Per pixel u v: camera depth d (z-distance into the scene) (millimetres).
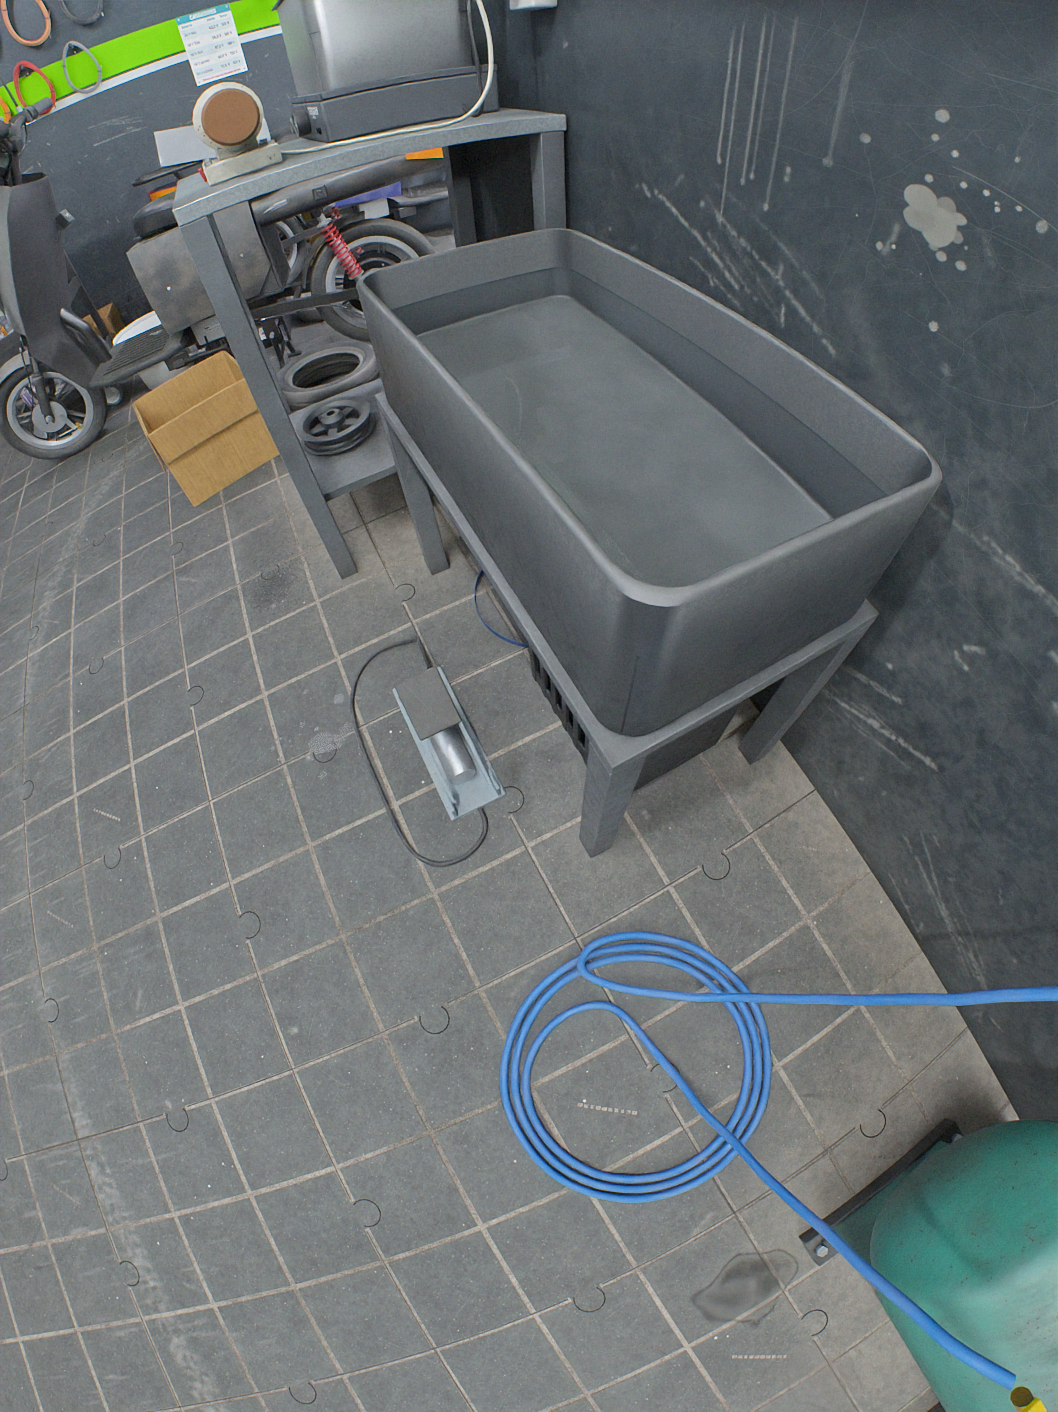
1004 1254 252
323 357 1427
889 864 750
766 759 911
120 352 1365
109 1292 487
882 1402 378
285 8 441
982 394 349
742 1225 564
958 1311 242
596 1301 523
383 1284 540
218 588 1171
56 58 1014
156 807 921
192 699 1031
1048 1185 281
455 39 503
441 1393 448
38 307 1035
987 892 562
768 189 412
